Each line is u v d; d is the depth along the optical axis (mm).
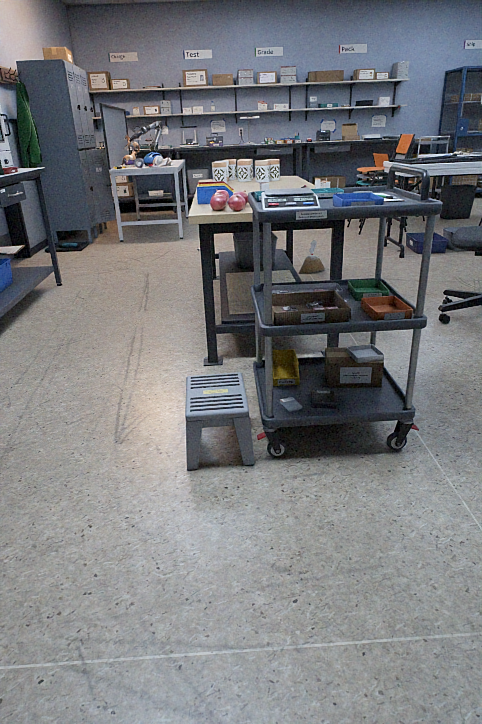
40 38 5783
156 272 4295
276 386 1981
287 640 1160
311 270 4073
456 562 1347
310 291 1960
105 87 7108
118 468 1785
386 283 1961
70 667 1120
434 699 1029
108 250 5197
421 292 1563
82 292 3826
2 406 2233
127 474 1751
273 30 7146
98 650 1155
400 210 1436
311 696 1044
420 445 1843
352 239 5239
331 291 1802
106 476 1745
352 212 1432
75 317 3301
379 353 1940
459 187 5906
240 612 1232
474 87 7587
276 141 7169
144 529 1504
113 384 2390
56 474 1766
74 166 5250
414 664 1097
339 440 1892
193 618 1222
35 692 1073
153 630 1197
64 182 5312
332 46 7267
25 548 1452
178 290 3778
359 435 1918
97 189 5704
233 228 2288
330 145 7195
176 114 7294
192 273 4219
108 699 1054
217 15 7037
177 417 2090
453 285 3632
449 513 1517
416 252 4557
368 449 1833
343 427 1973
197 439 1710
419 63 7414
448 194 5965
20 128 4801
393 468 1726
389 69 7428
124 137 6300
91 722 1013
